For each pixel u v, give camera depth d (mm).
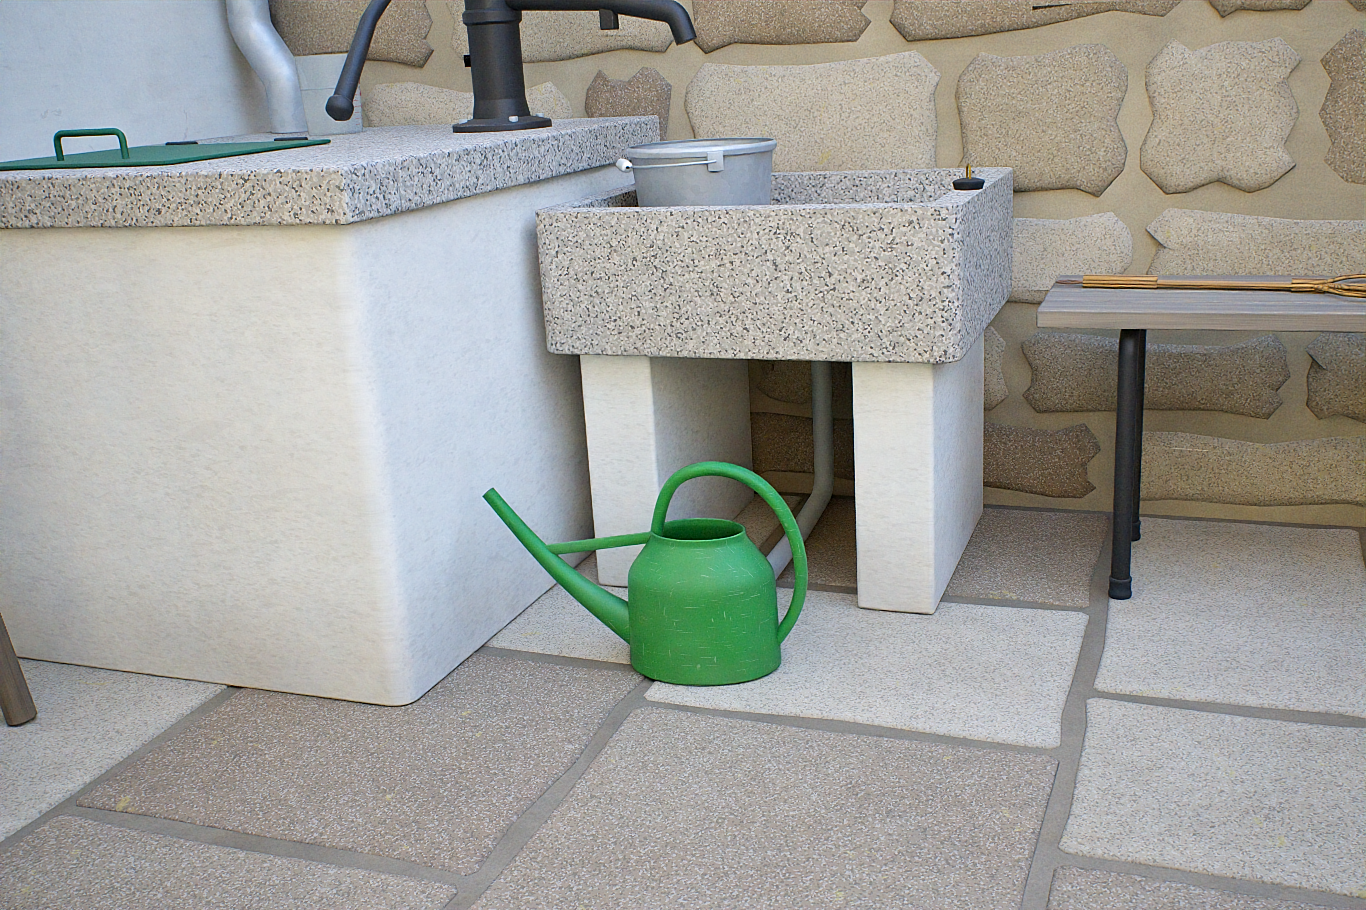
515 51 2247
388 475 1765
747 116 2462
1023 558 2246
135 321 1805
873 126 2388
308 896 1433
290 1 2722
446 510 1905
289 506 1805
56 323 1854
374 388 1727
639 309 2018
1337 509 2316
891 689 1818
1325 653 1849
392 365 1760
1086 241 2321
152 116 2491
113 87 2399
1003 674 1842
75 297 1829
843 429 2574
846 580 2196
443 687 1900
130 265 1781
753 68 2442
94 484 1917
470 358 1946
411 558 1825
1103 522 2390
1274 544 2244
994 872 1406
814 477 2480
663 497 1848
